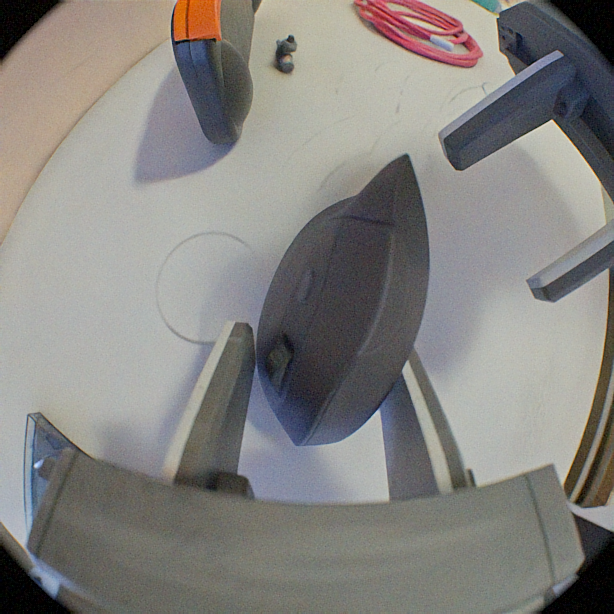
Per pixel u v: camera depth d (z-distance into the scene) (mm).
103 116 144
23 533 85
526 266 135
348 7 182
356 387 66
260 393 119
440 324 127
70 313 120
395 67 160
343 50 162
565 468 114
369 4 178
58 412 110
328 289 66
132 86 150
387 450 75
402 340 65
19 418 106
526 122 61
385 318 59
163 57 157
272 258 129
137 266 126
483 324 128
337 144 142
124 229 129
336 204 114
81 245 127
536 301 132
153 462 110
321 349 66
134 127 142
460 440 117
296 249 91
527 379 124
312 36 165
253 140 140
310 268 73
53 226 128
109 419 112
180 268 126
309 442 82
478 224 138
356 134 144
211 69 76
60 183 133
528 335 128
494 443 117
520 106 52
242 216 132
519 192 145
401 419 68
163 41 166
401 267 58
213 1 53
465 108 156
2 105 71
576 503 815
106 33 109
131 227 129
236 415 70
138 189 133
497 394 122
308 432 75
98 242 127
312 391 69
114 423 112
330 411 69
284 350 77
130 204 131
